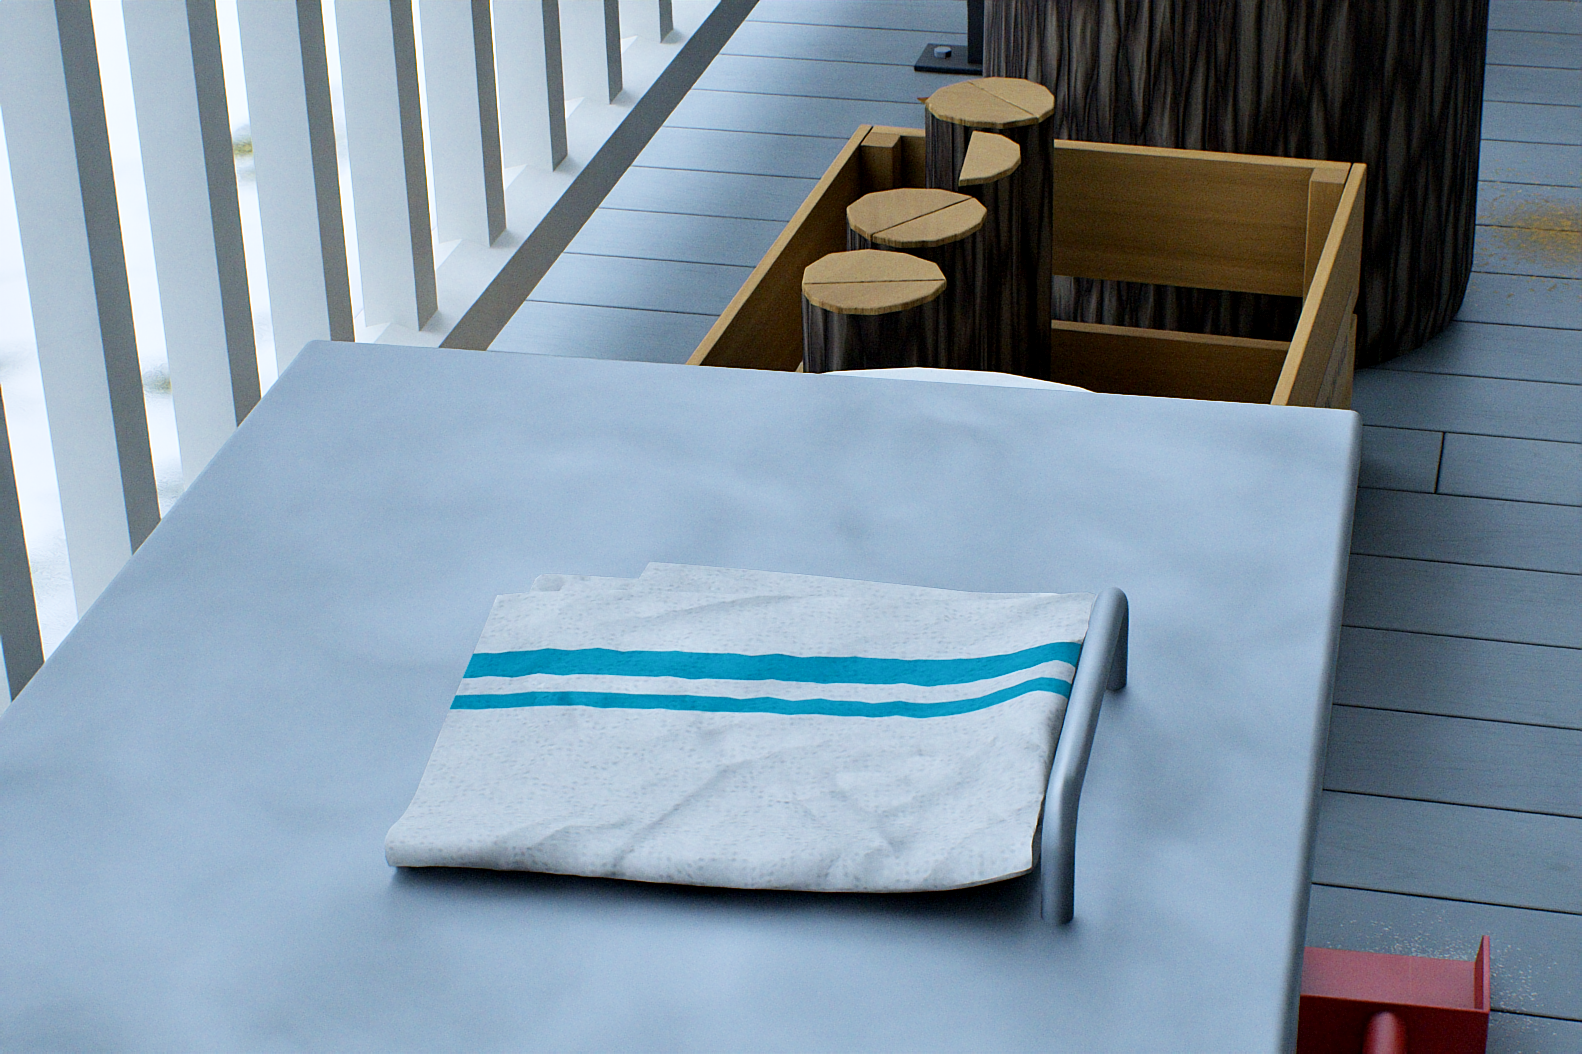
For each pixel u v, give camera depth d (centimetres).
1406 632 170.2
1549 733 160.7
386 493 95.6
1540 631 169.8
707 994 72.8
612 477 96.1
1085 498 94.1
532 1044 71.3
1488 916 146.7
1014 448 97.2
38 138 133.6
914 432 98.3
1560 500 183.0
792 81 248.6
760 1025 71.7
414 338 175.7
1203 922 74.8
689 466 96.6
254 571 91.4
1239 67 188.1
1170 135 191.2
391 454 97.9
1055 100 195.6
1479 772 157.6
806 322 154.2
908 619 87.1
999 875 74.8
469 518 94.0
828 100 244.6
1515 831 152.9
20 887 77.4
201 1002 73.0
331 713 84.3
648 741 81.8
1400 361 200.2
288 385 102.5
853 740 81.6
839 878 75.5
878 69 250.5
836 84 247.7
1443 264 200.3
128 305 139.8
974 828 76.4
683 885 76.7
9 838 79.3
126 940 75.3
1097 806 79.3
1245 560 90.5
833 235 181.0
